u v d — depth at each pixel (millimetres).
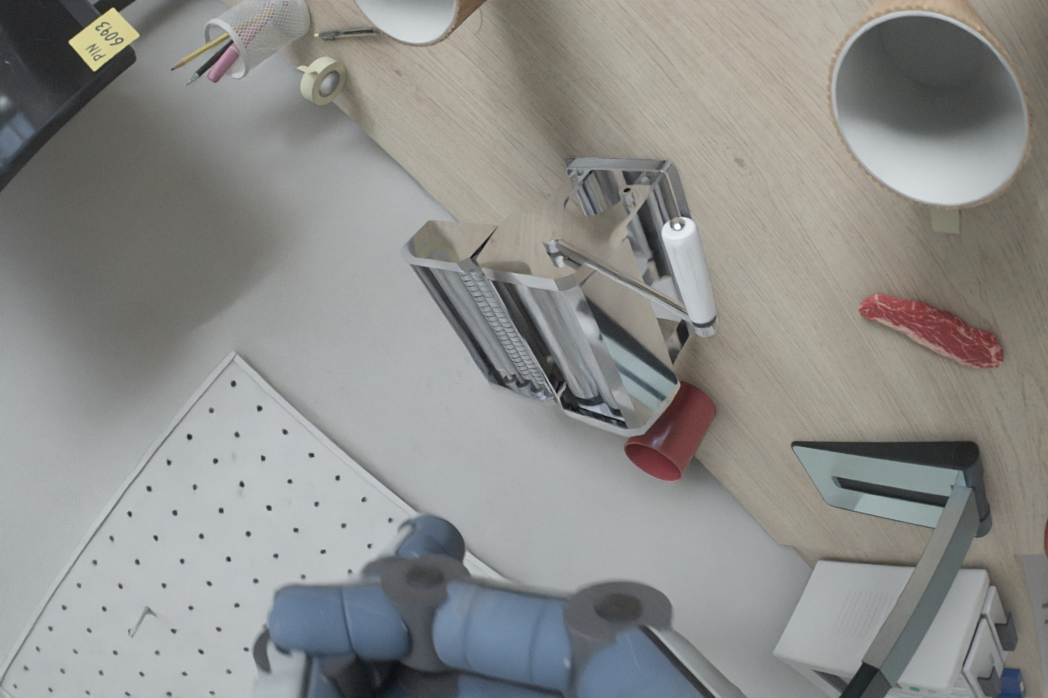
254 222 639
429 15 367
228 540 544
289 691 73
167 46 611
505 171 591
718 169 427
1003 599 601
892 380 461
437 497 680
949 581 425
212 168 624
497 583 93
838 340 475
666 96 404
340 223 686
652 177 464
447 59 506
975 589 568
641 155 466
